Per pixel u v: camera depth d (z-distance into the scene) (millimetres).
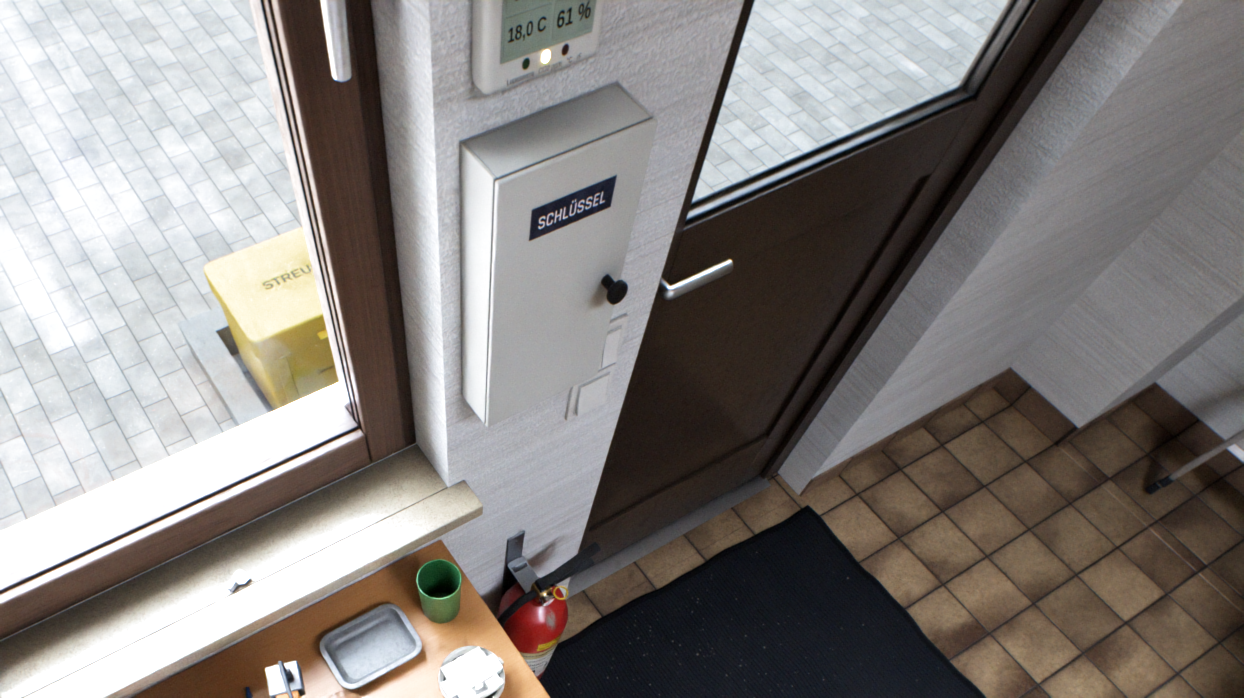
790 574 2084
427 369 867
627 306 910
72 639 936
